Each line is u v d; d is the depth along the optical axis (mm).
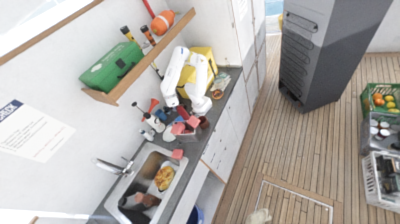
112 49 882
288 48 1553
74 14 729
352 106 1738
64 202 841
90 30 801
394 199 1200
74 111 806
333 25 1037
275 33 3098
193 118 968
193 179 985
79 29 763
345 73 1461
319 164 1509
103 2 828
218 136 1209
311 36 1200
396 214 1156
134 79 810
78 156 858
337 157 1495
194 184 1009
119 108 1010
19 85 632
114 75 782
